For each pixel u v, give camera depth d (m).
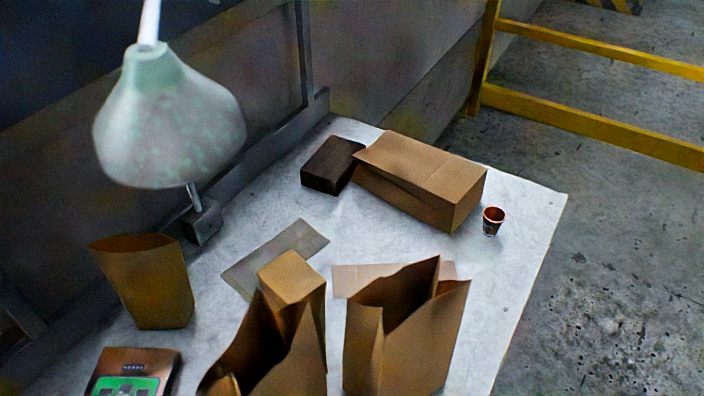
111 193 0.904
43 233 0.807
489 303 0.946
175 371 0.838
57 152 0.778
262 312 0.677
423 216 1.093
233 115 0.478
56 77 0.647
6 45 0.577
